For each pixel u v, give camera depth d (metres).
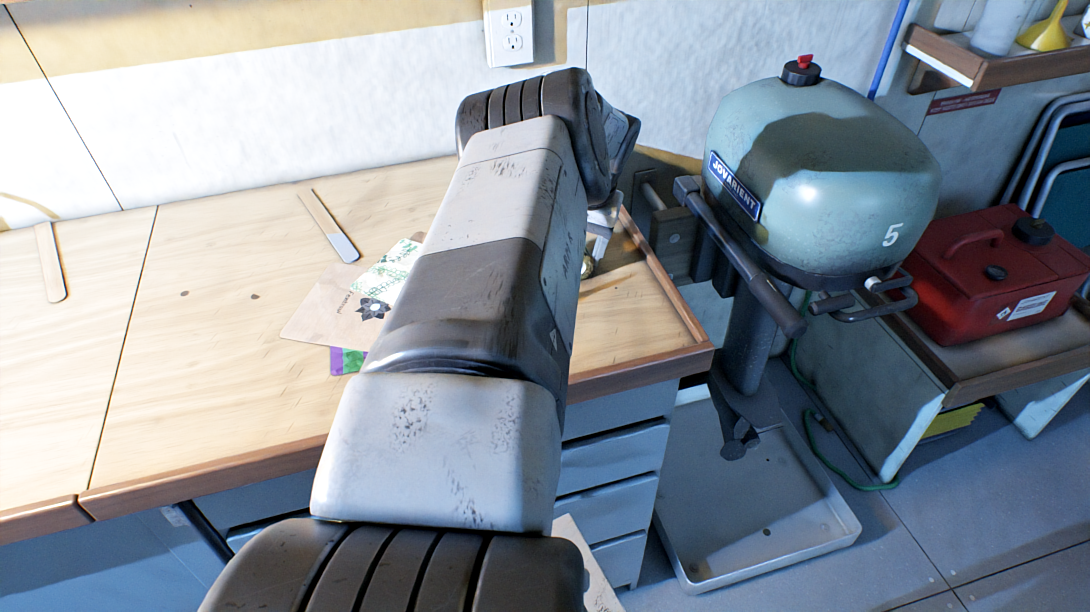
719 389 1.473
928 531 1.627
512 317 0.271
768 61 1.296
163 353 0.879
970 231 1.564
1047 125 1.627
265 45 1.015
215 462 0.734
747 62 1.284
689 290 1.711
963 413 1.773
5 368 0.866
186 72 1.009
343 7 1.009
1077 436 1.817
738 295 1.338
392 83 1.113
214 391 0.829
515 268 0.296
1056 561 1.563
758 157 0.990
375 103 1.128
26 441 0.780
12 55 0.928
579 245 0.392
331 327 0.903
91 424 0.796
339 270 0.994
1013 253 1.501
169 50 0.981
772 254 1.018
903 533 1.625
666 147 1.370
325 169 1.186
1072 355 1.455
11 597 0.865
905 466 1.762
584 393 0.829
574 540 0.645
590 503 1.136
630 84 1.244
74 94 0.985
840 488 1.720
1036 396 1.755
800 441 1.720
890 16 1.304
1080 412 1.875
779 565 1.516
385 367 0.265
